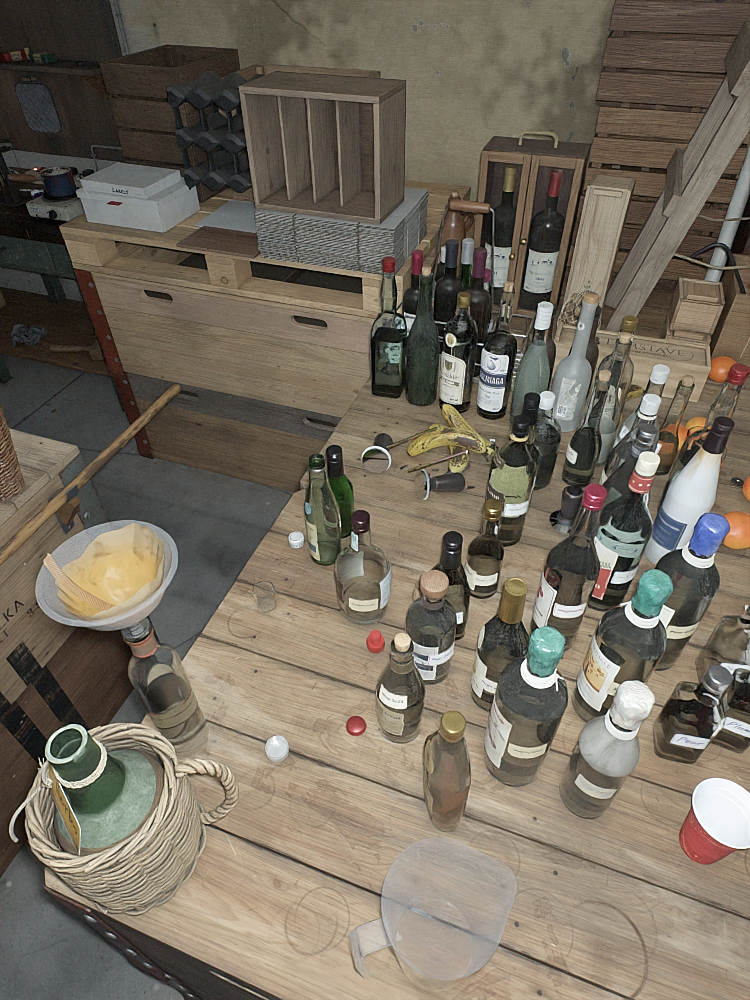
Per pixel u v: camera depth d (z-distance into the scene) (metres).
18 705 1.460
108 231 2.048
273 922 0.766
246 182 1.914
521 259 1.734
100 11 2.371
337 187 1.888
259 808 0.862
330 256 1.803
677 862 0.808
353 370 2.058
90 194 2.030
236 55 2.195
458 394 1.469
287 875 0.802
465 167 2.323
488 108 2.174
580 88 2.048
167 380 2.393
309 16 2.180
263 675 1.009
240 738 0.934
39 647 1.475
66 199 2.449
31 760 1.545
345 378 2.091
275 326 2.049
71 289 3.415
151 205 1.979
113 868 0.650
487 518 0.999
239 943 0.751
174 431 2.583
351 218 1.730
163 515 2.493
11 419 2.966
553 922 0.762
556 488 1.318
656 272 1.480
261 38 2.277
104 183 1.997
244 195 2.228
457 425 1.407
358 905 0.777
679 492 1.054
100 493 2.589
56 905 1.529
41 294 3.463
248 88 1.604
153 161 2.347
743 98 1.220
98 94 2.590
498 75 2.101
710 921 0.761
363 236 1.731
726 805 0.792
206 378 2.314
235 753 0.917
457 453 1.330
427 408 1.529
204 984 0.961
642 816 0.849
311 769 0.899
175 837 0.710
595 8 1.905
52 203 2.440
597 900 0.778
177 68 1.958
